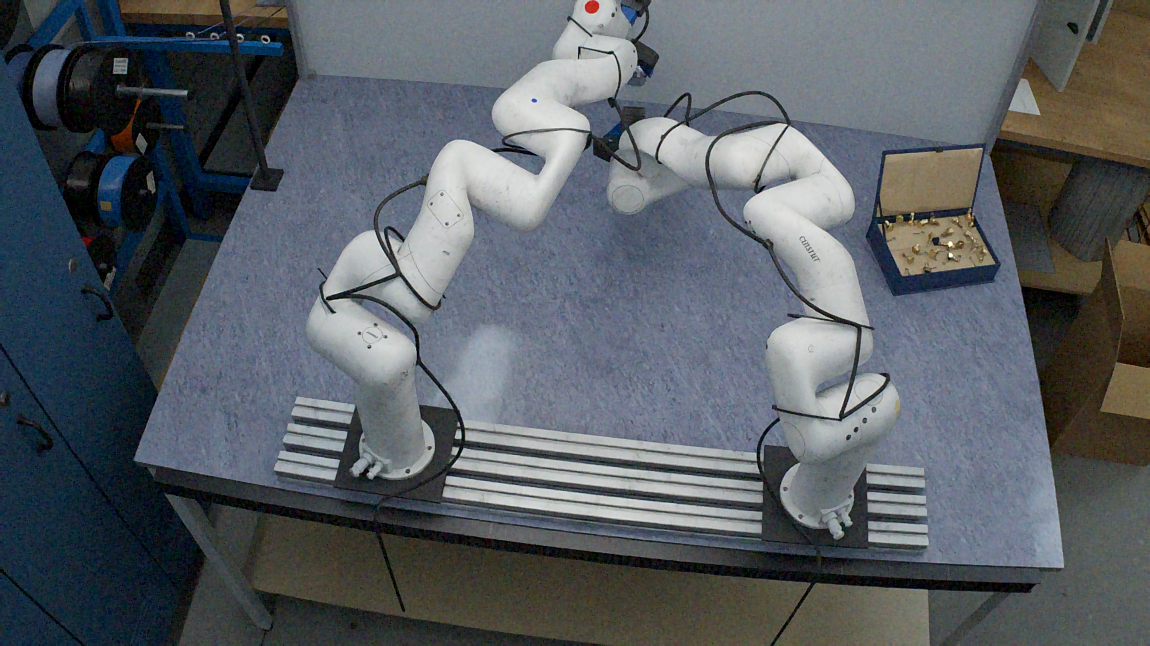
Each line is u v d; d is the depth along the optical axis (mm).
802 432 1303
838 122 2203
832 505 1497
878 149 2169
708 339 1825
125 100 2022
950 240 1938
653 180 1665
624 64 1576
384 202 1376
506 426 1655
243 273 1907
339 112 2211
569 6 2063
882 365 1792
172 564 2230
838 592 2205
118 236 2771
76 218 2344
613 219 2011
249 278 1899
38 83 1909
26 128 1453
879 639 2126
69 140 2406
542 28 2119
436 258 1362
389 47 2210
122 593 1965
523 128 1420
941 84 2067
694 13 2033
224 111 3411
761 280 1917
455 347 1805
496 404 1730
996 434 1694
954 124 2147
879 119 2176
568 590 2213
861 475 1593
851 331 1305
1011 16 1890
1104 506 2576
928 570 1530
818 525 1524
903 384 1765
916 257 1901
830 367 1298
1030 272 2822
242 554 2481
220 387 1737
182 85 3043
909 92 2101
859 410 1309
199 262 3043
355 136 2160
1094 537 2513
